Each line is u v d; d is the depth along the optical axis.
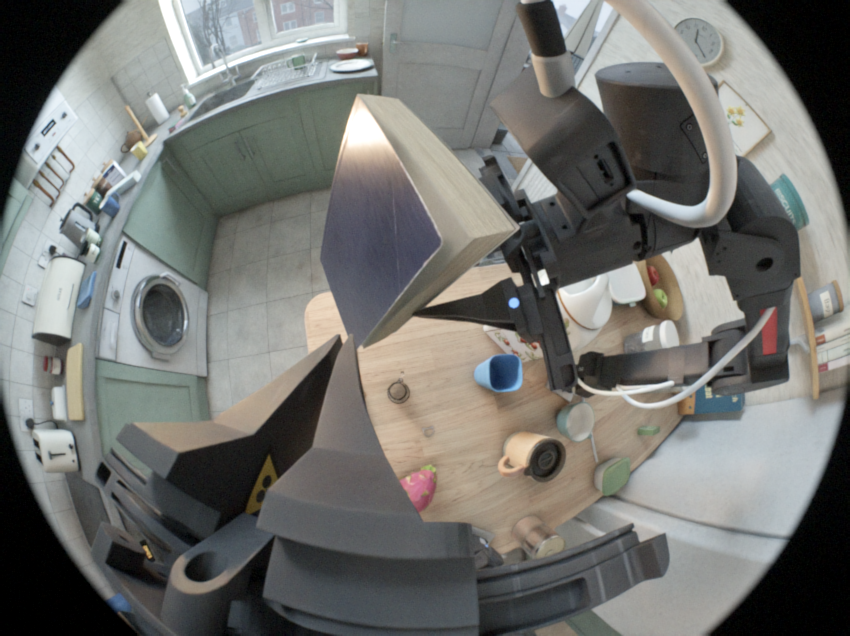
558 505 0.393
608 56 0.449
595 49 0.471
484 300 0.132
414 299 0.130
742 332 0.121
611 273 0.532
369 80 0.871
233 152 0.997
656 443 0.462
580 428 0.429
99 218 0.415
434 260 0.101
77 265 0.291
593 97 0.655
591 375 0.357
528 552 0.287
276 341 1.277
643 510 0.276
